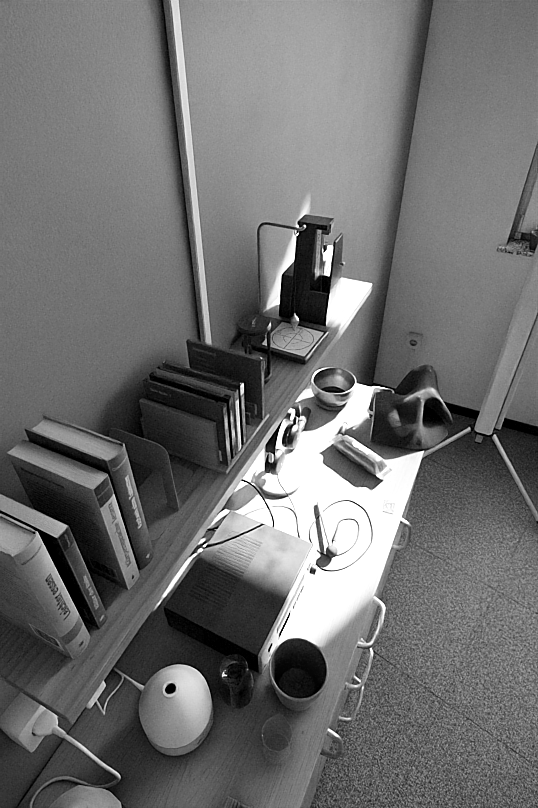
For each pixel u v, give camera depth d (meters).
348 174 1.479
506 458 2.188
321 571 1.152
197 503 0.753
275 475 1.353
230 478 0.790
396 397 1.458
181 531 0.715
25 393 0.610
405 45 1.641
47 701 0.548
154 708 0.835
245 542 1.115
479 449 2.551
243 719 0.923
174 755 0.870
